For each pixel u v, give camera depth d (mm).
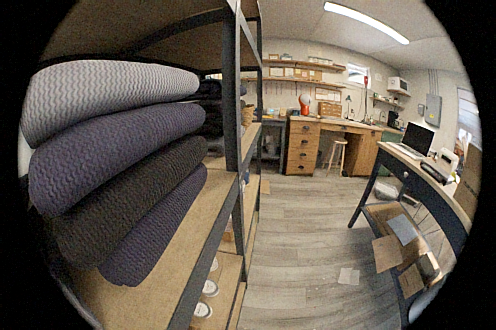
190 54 490
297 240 1081
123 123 84
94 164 54
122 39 179
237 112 275
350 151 2034
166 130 130
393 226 619
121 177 100
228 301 298
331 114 2035
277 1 823
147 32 209
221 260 462
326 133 2305
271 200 1627
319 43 1715
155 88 114
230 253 506
